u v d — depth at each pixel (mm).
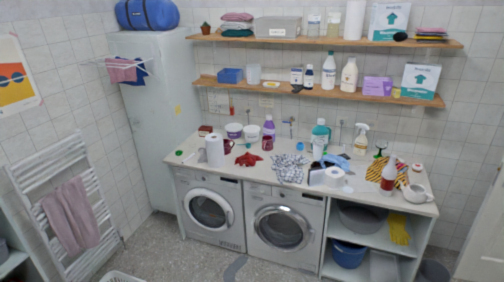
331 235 1967
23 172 1635
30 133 1680
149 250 2476
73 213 1869
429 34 1631
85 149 1939
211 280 2205
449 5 1667
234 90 2422
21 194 1595
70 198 1846
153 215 2860
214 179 2117
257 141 2368
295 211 1973
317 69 2100
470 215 2204
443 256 2341
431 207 1619
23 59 1592
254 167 2027
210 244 2516
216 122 2642
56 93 1797
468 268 2087
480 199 2121
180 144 2359
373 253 2320
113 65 1959
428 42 1634
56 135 1833
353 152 2157
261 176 1929
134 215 2647
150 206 2857
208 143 1942
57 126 1831
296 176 1897
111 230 2314
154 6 1949
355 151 2133
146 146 2461
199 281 2200
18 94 1592
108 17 2092
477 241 1963
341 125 2204
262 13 2054
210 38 2032
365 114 2129
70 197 1855
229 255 2407
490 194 1787
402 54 1866
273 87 2067
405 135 2097
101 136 2172
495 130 1880
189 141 2401
